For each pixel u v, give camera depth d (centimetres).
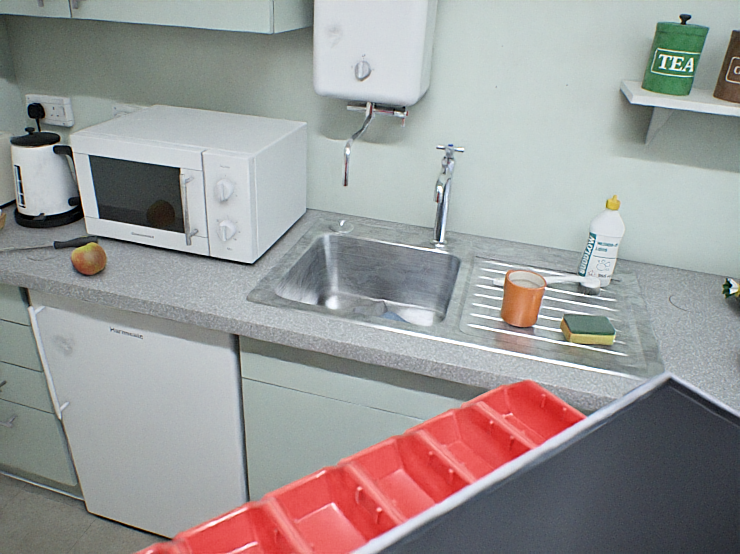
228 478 146.9
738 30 113.1
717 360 112.8
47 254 136.0
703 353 114.7
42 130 184.2
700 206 140.9
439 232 150.3
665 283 141.0
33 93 178.7
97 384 144.2
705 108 113.5
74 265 125.7
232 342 125.7
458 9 135.7
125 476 159.1
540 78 137.7
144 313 122.5
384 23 124.1
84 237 138.2
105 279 127.2
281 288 132.5
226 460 143.8
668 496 55.0
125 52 163.8
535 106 141.0
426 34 127.2
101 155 132.0
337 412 125.8
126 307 123.2
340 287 161.1
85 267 125.4
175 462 149.9
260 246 136.9
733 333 122.1
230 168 124.4
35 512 176.9
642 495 55.0
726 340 119.4
